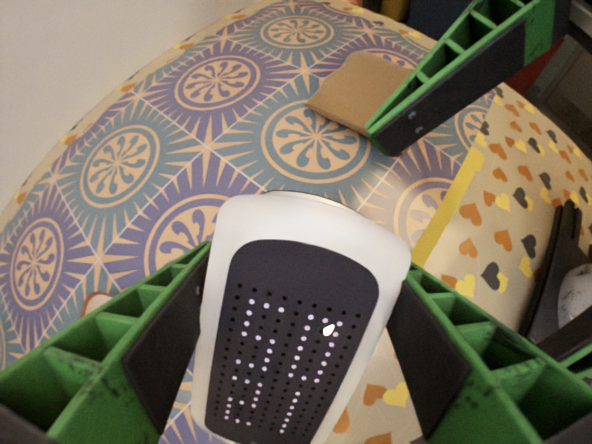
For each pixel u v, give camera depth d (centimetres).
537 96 165.8
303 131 38.8
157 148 38.3
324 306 6.9
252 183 35.7
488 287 30.3
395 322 7.2
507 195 35.3
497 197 35.1
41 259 31.7
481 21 5.2
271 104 41.0
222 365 7.4
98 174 37.0
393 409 25.5
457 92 6.6
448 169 36.5
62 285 30.3
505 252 32.0
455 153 37.7
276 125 39.3
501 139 39.5
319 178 35.8
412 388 5.5
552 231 32.3
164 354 5.0
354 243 6.6
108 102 43.9
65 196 35.7
